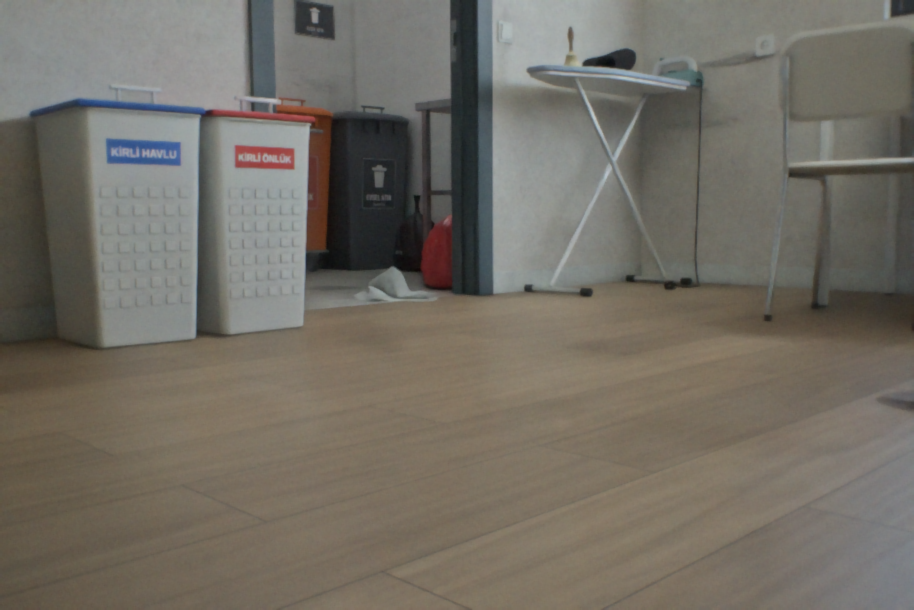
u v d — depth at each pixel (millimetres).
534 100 3766
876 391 1627
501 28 3588
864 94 2473
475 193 3561
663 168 4251
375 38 5658
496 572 822
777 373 1815
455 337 2381
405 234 5025
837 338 2303
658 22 4209
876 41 2425
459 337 2380
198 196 2454
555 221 3915
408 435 1333
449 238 3845
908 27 2372
